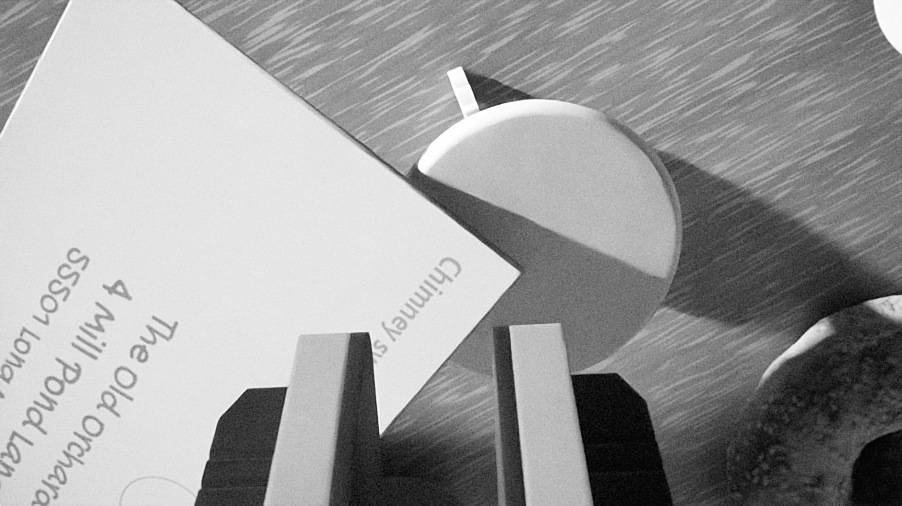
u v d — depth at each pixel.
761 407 0.360
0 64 0.309
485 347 0.289
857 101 0.347
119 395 0.312
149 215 0.286
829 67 0.342
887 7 0.316
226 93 0.267
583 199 0.277
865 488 0.374
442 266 0.271
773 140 0.348
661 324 0.367
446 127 0.333
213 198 0.280
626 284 0.287
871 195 0.360
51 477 0.330
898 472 0.371
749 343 0.374
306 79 0.322
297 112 0.265
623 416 0.111
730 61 0.337
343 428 0.104
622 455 0.106
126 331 0.302
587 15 0.326
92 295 0.300
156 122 0.275
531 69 0.330
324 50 0.320
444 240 0.269
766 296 0.368
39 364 0.314
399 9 0.318
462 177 0.271
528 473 0.098
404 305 0.278
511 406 0.106
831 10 0.335
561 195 0.276
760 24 0.334
